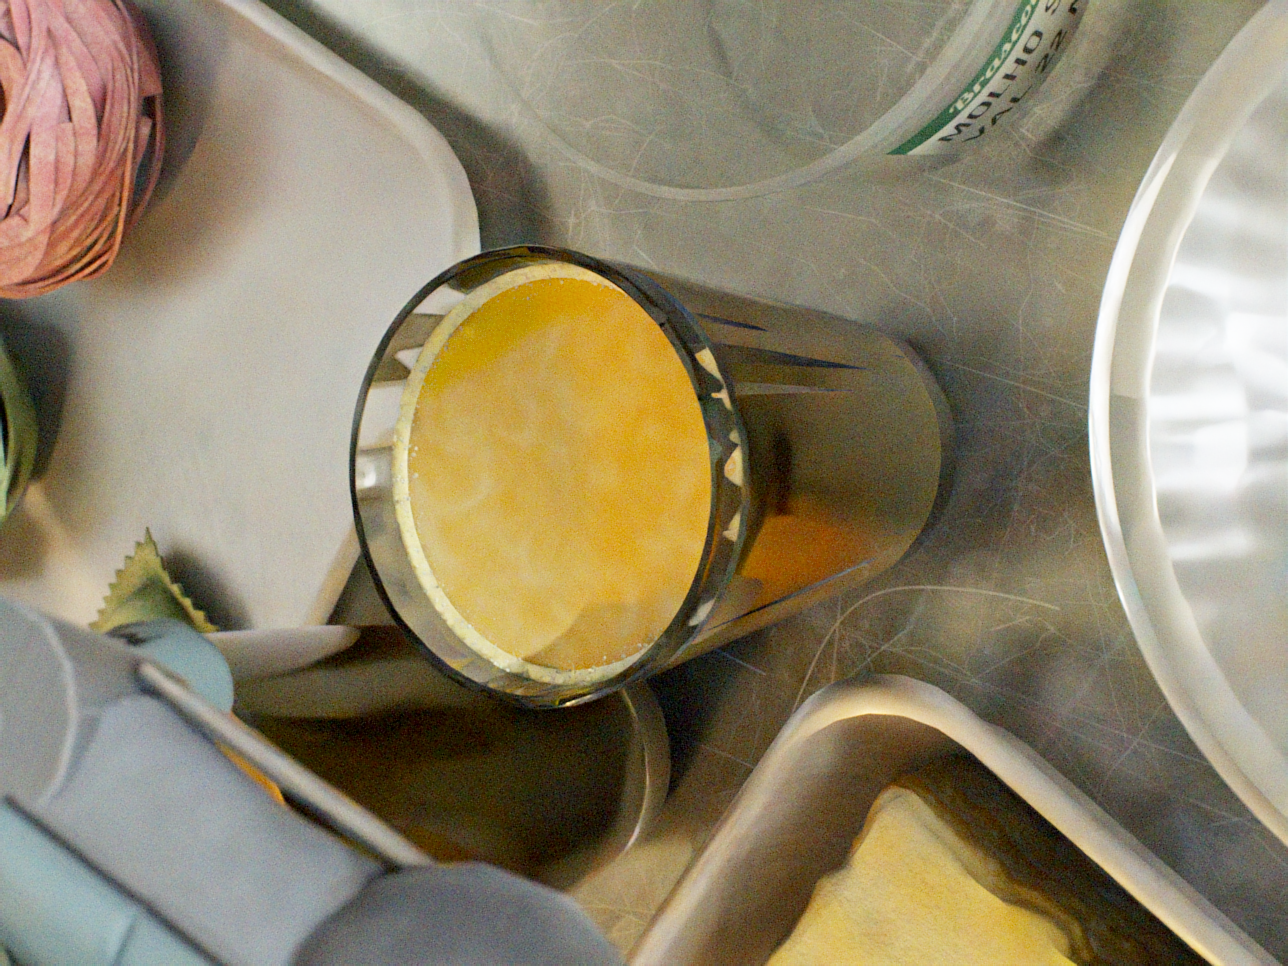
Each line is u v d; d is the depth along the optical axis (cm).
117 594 51.1
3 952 14.4
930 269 38.1
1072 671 36.8
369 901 11.5
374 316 46.3
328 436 47.3
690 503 29.1
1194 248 31.8
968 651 38.0
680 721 42.0
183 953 11.4
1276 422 33.8
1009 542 37.4
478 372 31.2
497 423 31.1
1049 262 36.7
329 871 11.9
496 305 31.0
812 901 35.6
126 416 51.4
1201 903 33.9
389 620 46.6
